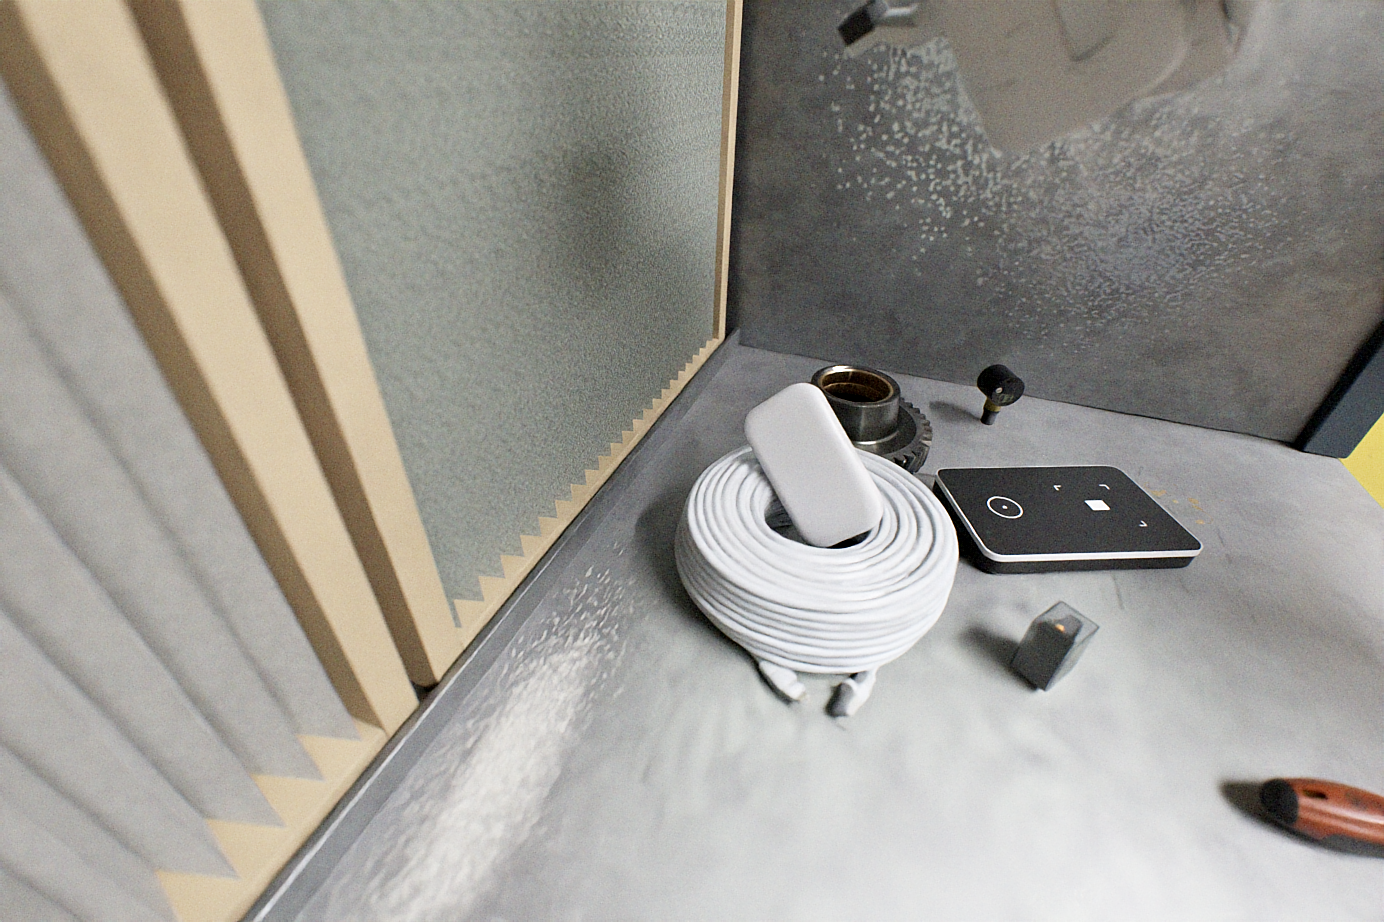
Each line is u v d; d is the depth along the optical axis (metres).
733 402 0.578
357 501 0.239
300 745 0.238
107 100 0.136
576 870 0.250
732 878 0.249
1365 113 0.414
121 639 0.172
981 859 0.257
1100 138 0.473
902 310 0.599
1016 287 0.551
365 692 0.258
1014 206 0.517
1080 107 0.238
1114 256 0.511
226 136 0.163
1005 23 0.230
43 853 0.172
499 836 0.259
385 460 0.238
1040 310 0.554
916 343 0.612
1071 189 0.497
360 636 0.247
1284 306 0.487
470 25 0.244
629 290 0.439
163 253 0.153
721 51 0.490
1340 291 0.469
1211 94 0.437
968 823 0.269
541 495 0.387
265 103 0.168
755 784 0.281
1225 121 0.442
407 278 0.250
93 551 0.180
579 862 0.253
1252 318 0.499
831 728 0.305
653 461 0.494
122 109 0.139
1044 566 0.390
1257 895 0.248
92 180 0.142
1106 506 0.426
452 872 0.248
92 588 0.159
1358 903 0.246
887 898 0.244
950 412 0.571
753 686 0.324
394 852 0.254
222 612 0.223
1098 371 0.564
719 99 0.510
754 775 0.284
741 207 0.603
